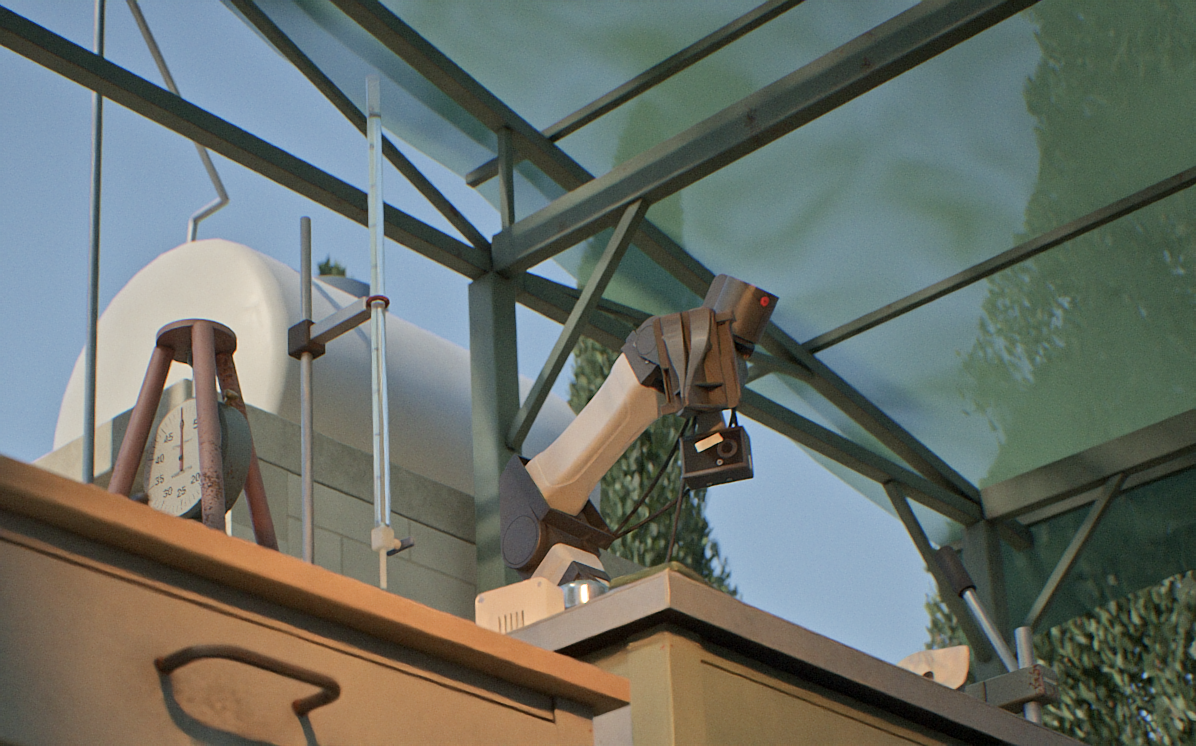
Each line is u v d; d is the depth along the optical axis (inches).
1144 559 262.06
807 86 190.02
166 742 56.47
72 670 54.98
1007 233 230.66
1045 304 238.85
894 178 224.54
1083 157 219.96
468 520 209.14
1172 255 230.31
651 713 71.55
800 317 245.38
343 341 236.24
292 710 59.72
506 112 220.16
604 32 212.29
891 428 255.79
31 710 53.83
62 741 54.24
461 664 64.96
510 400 208.63
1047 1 203.36
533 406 205.54
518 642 65.44
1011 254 232.01
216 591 59.11
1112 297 236.65
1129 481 263.09
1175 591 343.24
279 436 194.67
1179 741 348.95
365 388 236.25
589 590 83.22
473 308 212.11
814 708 76.50
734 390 93.10
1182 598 341.24
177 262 242.95
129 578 57.17
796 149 222.17
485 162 230.01
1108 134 216.95
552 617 74.30
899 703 82.34
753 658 77.98
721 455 93.80
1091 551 267.29
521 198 233.40
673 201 230.94
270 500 192.02
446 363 248.93
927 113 216.74
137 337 242.78
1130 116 214.65
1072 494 258.72
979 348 245.99
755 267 238.28
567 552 100.57
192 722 57.22
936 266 236.07
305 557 92.86
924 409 256.27
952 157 221.38
